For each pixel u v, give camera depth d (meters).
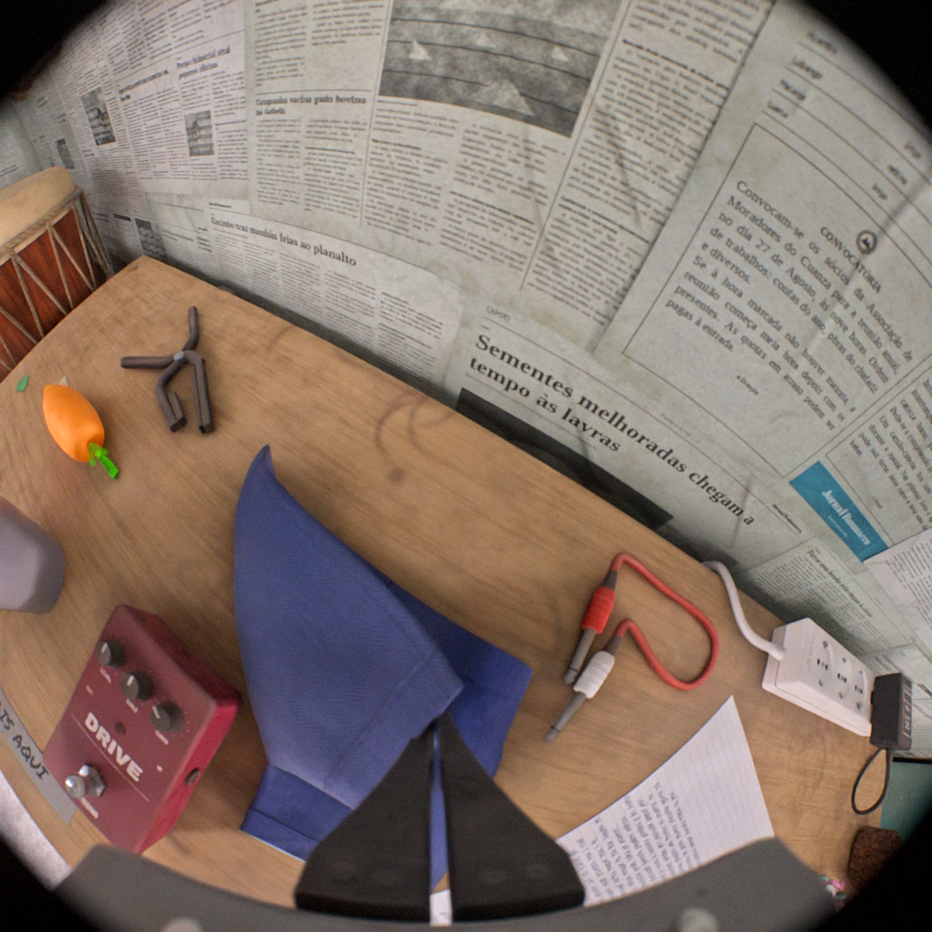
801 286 0.093
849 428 0.113
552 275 0.167
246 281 0.291
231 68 0.106
